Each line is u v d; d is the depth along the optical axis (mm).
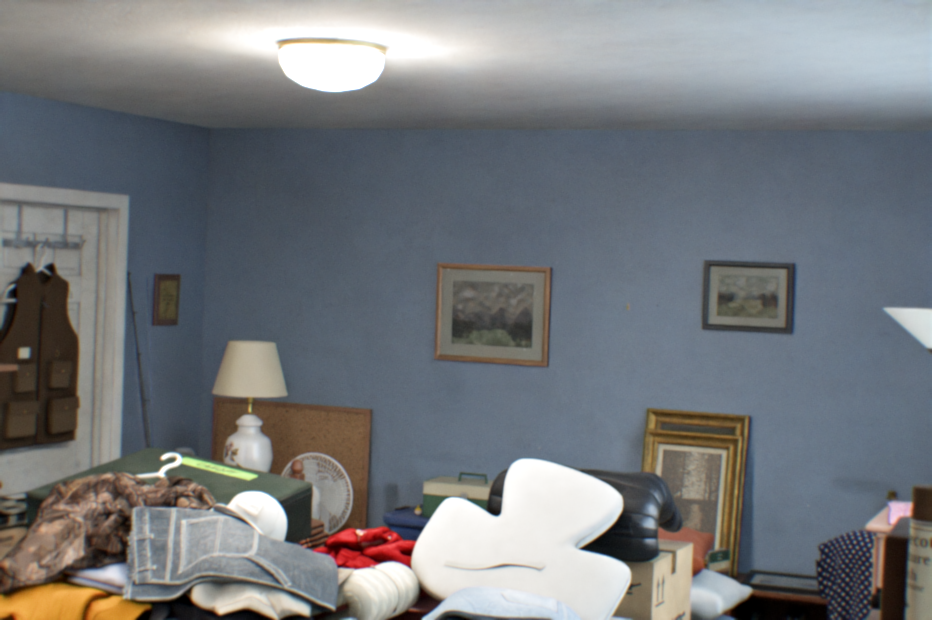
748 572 6302
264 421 7113
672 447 6343
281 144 7108
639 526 4339
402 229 6878
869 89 4798
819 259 6177
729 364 6321
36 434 6263
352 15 3761
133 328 6768
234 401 7166
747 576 6107
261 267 7156
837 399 6156
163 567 3921
